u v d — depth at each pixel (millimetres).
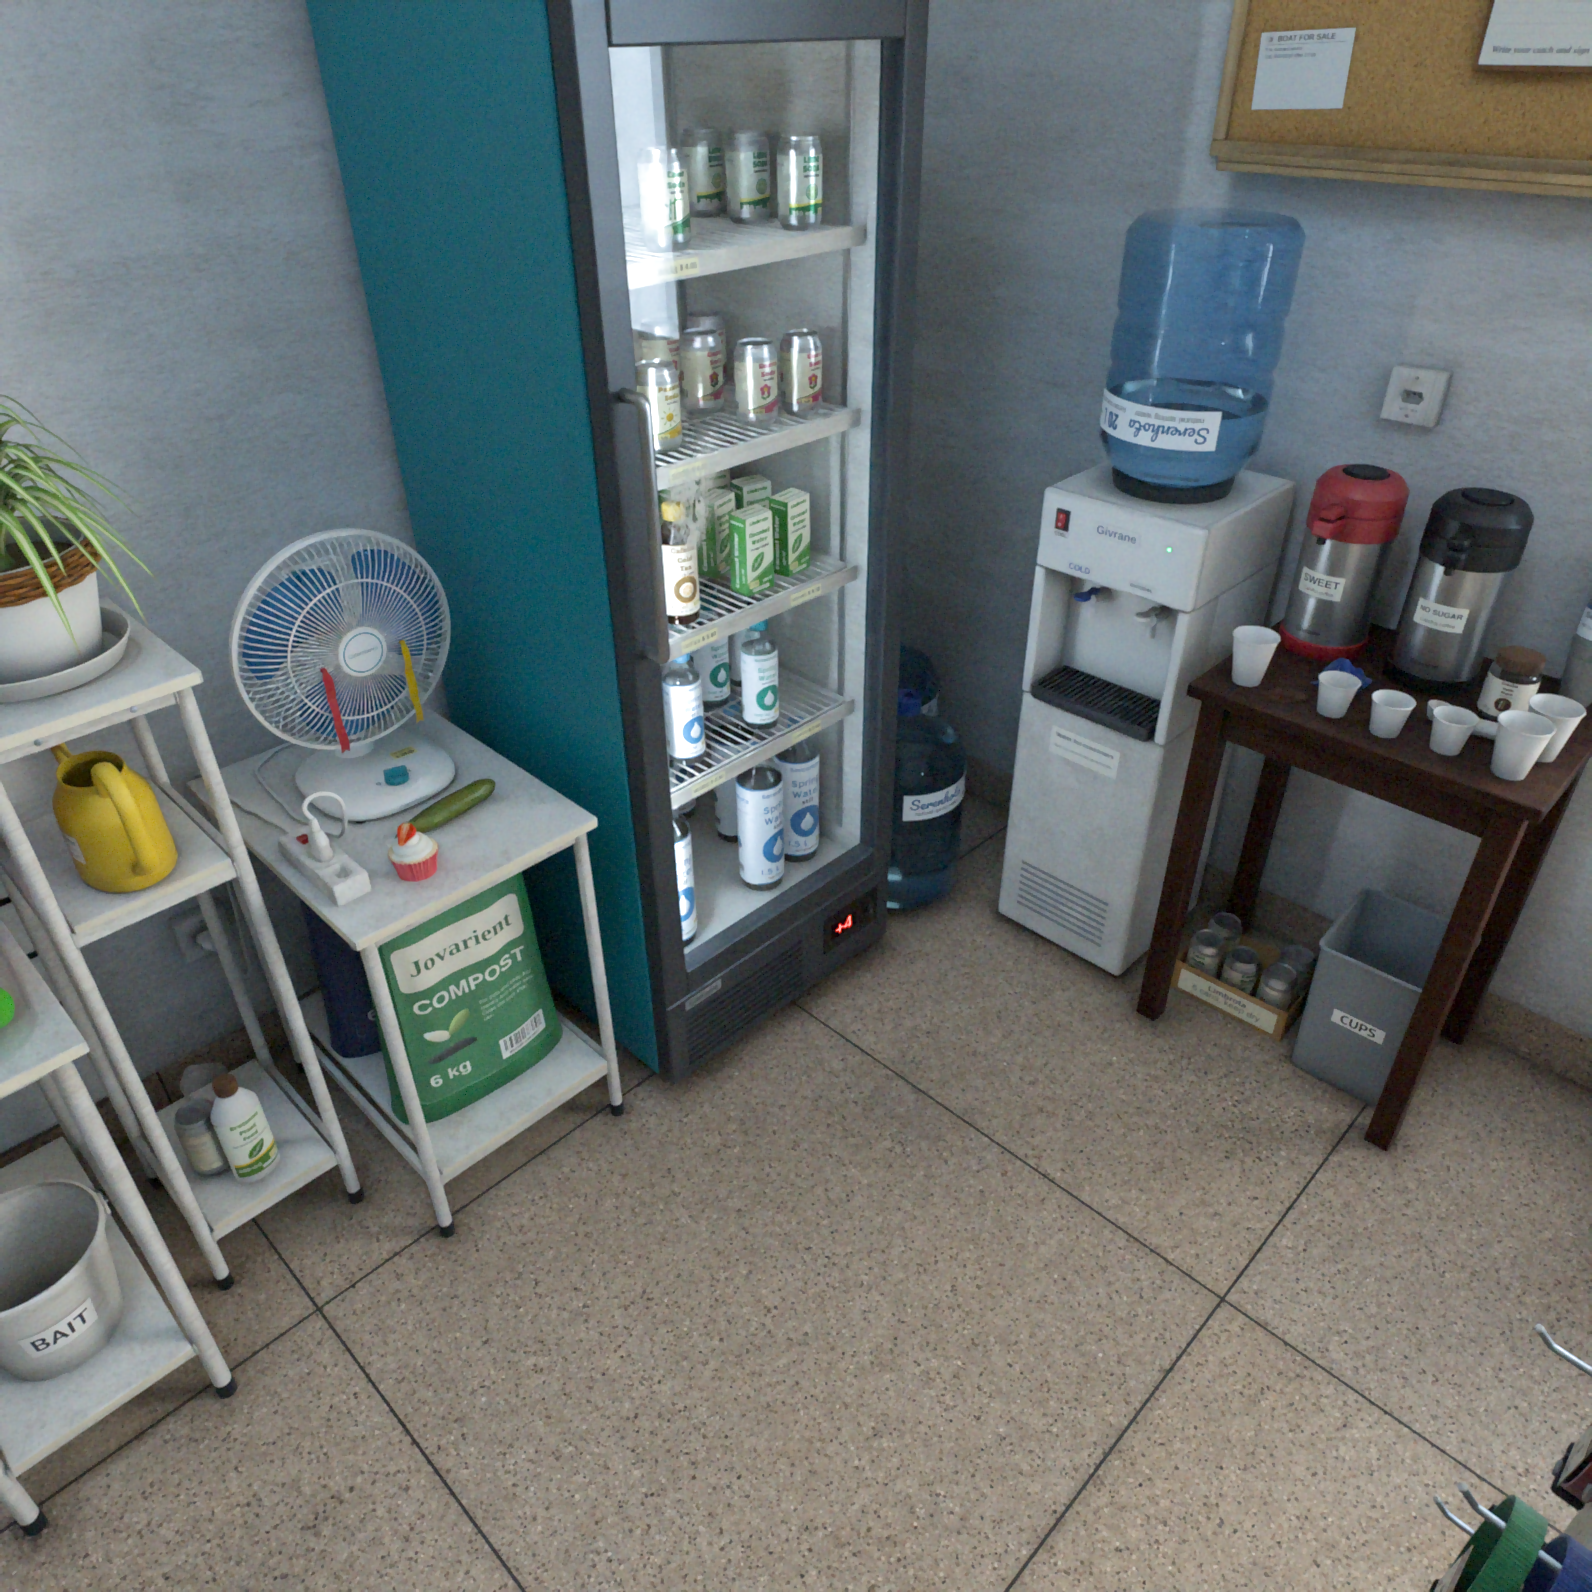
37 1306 1477
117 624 1493
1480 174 1654
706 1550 1525
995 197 2293
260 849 1714
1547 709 1716
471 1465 1618
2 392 1544
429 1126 1925
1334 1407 1672
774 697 2068
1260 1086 2172
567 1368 1732
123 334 1618
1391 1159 2031
